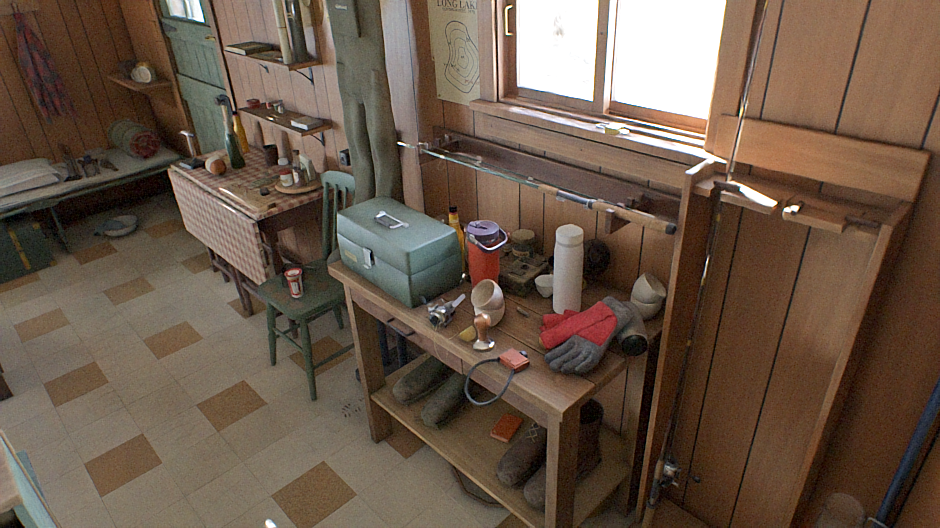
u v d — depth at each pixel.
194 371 2.848
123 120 4.187
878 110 1.154
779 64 1.251
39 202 3.632
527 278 1.779
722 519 1.867
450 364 1.730
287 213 2.757
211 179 2.965
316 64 2.532
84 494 2.251
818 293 1.376
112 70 4.264
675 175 1.499
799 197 1.267
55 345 3.079
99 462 2.385
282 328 3.118
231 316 3.235
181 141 4.308
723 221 1.480
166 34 3.723
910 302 1.242
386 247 1.749
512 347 1.591
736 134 1.291
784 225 1.373
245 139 3.252
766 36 1.248
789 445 1.587
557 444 1.496
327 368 2.824
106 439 2.492
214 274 3.632
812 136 1.232
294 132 2.628
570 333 1.532
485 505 2.121
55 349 3.049
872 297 1.175
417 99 2.168
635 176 1.617
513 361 1.508
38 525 1.276
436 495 2.179
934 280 1.194
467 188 2.155
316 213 2.868
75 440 2.495
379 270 1.826
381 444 2.402
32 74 3.830
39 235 3.709
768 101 1.295
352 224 1.864
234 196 2.712
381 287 1.859
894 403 1.345
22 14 3.756
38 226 3.688
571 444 1.545
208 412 2.604
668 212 1.557
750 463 1.704
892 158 1.143
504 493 1.863
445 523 2.076
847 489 1.512
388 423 2.409
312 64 2.520
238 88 3.251
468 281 1.876
